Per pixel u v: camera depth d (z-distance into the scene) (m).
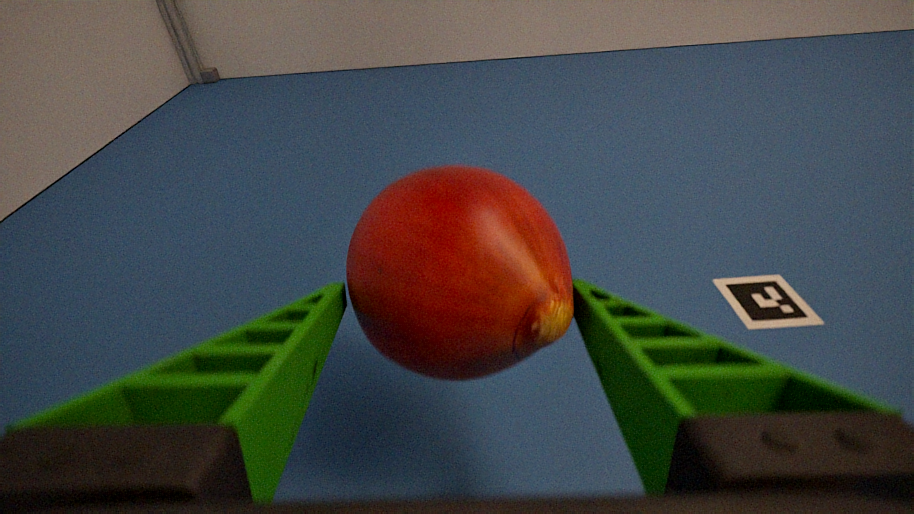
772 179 0.370
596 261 0.299
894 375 0.218
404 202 0.127
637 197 0.360
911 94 0.499
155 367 0.091
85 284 0.310
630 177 0.386
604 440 0.200
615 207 0.350
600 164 0.408
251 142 0.493
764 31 0.700
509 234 0.120
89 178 0.443
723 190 0.361
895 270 0.277
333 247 0.328
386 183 0.401
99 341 0.266
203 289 0.298
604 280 0.284
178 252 0.334
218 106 0.597
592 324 0.120
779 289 0.269
